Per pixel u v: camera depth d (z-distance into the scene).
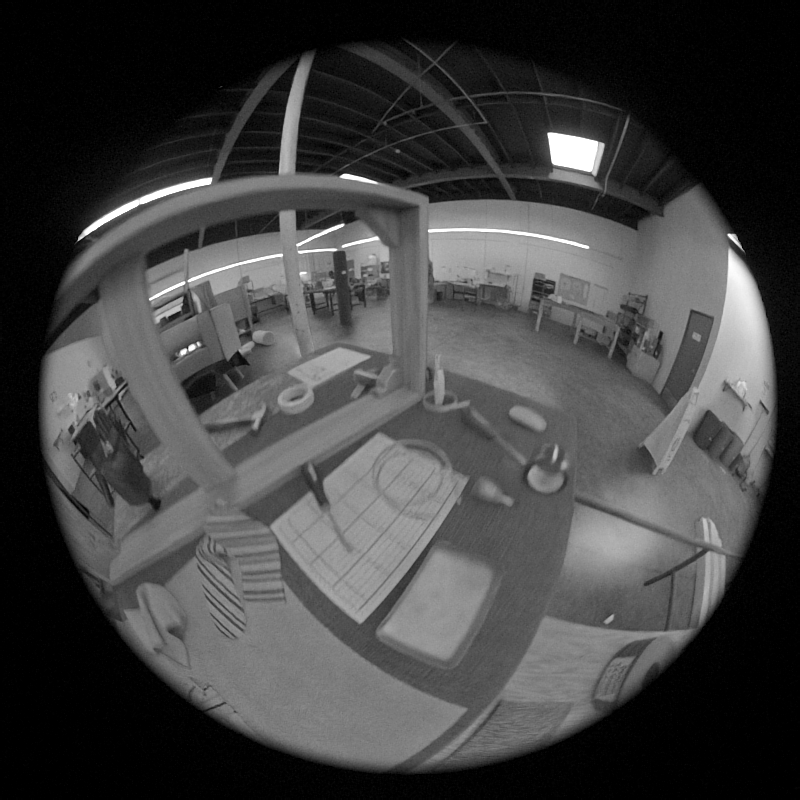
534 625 0.139
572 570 0.702
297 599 0.181
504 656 0.110
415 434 0.463
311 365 0.771
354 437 0.440
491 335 3.926
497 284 6.931
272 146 1.228
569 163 1.601
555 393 2.189
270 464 0.354
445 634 0.154
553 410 0.521
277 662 0.086
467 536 0.275
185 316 2.320
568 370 2.746
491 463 0.390
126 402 2.369
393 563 0.242
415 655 0.120
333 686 0.076
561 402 2.036
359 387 0.618
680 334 1.439
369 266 9.600
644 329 2.749
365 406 0.508
